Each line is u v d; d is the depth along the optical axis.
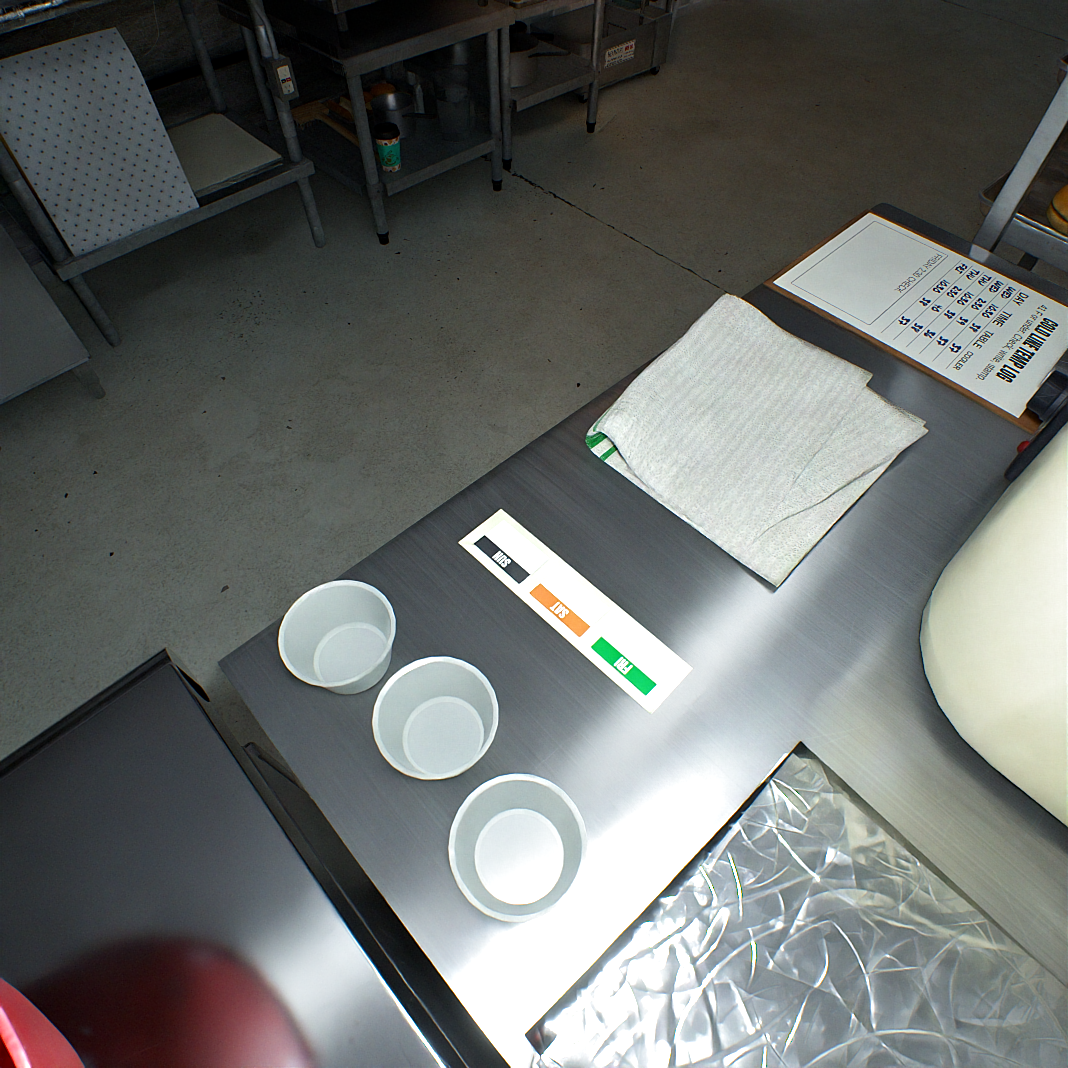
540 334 2.026
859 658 0.446
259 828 0.383
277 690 0.432
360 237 2.328
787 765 0.394
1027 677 0.329
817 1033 0.318
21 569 1.545
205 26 2.158
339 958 0.347
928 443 0.557
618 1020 0.322
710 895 0.354
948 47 3.465
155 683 0.434
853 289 0.673
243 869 0.371
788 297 0.668
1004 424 0.571
